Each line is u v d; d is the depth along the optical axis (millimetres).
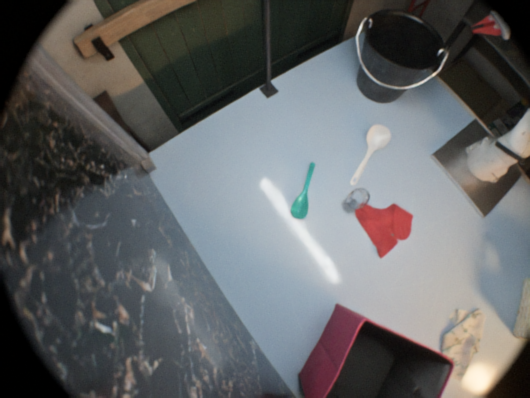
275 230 900
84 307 241
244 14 1337
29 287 186
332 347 651
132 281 368
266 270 862
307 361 778
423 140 1008
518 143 738
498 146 809
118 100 1271
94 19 862
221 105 1910
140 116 1464
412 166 976
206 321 539
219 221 906
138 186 718
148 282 414
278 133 1005
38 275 206
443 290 849
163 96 1452
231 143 990
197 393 320
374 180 957
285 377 771
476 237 902
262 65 1808
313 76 1083
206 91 1686
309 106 1041
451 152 976
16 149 269
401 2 2059
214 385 377
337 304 819
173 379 297
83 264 284
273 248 883
